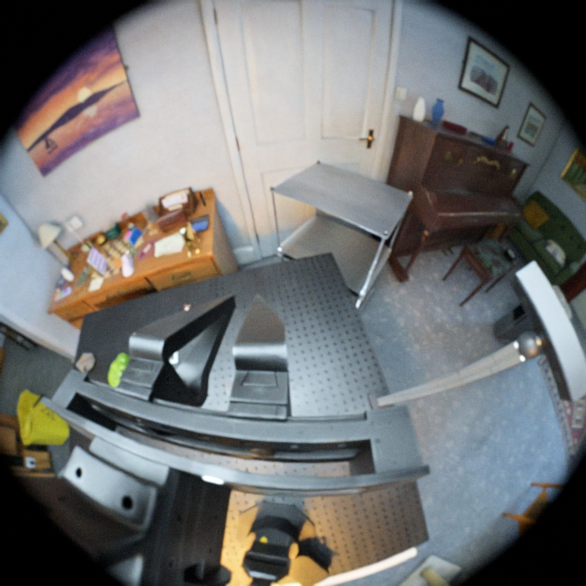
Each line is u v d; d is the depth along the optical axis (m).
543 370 1.060
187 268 1.000
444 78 0.679
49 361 1.359
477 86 0.659
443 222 1.089
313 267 0.781
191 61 0.526
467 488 0.759
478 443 0.924
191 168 1.050
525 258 1.833
